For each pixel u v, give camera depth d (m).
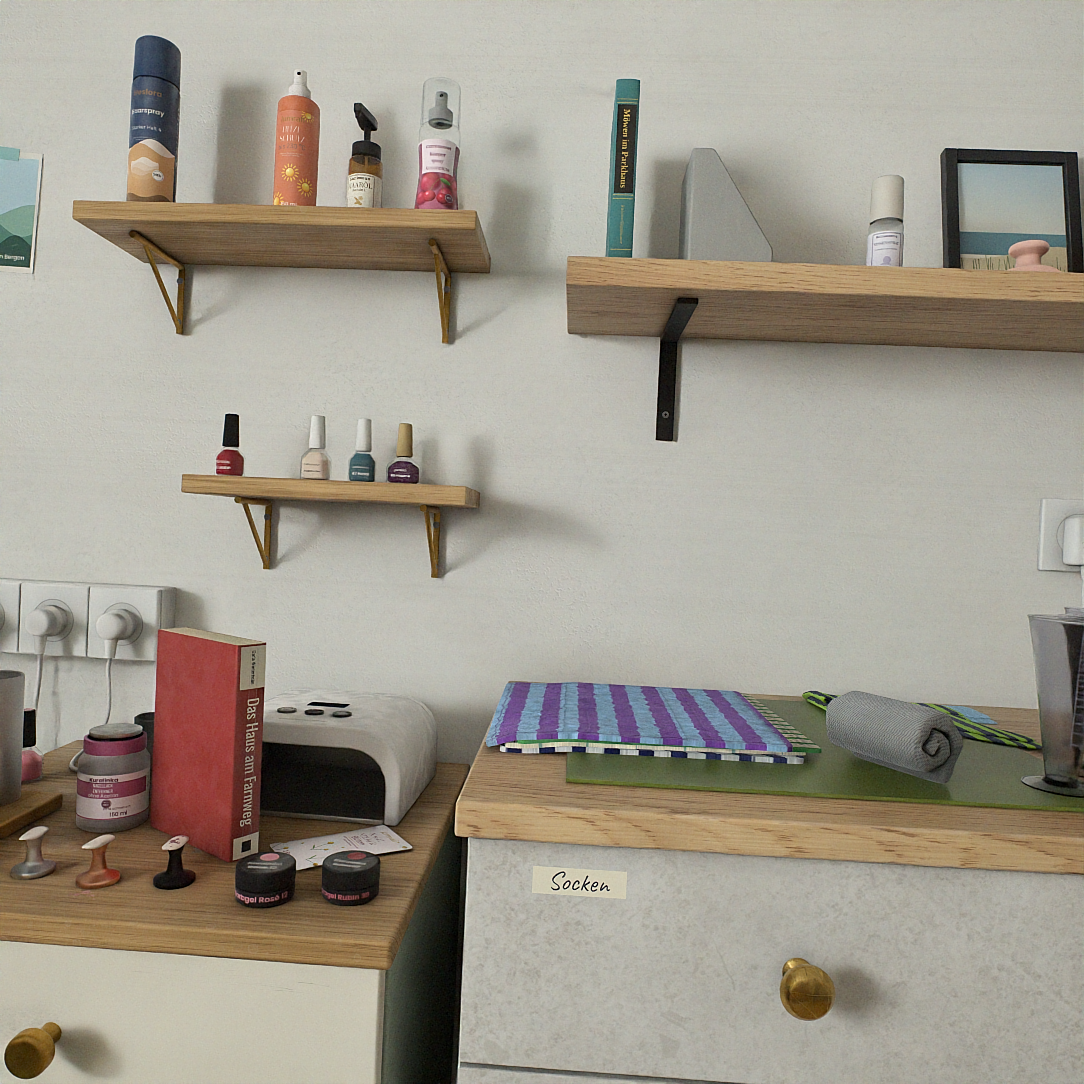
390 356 1.004
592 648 0.995
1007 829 0.533
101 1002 0.574
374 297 1.004
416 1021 0.705
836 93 0.976
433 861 0.720
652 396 0.989
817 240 0.979
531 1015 0.553
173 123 0.932
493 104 0.996
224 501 1.015
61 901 0.587
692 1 0.983
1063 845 0.523
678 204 0.986
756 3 0.980
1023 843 0.524
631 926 0.549
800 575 0.983
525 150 0.994
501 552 1.000
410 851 0.708
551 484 0.996
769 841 0.531
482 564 1.001
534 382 0.996
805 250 0.979
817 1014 0.513
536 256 0.995
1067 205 0.942
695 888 0.547
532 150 0.994
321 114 1.006
